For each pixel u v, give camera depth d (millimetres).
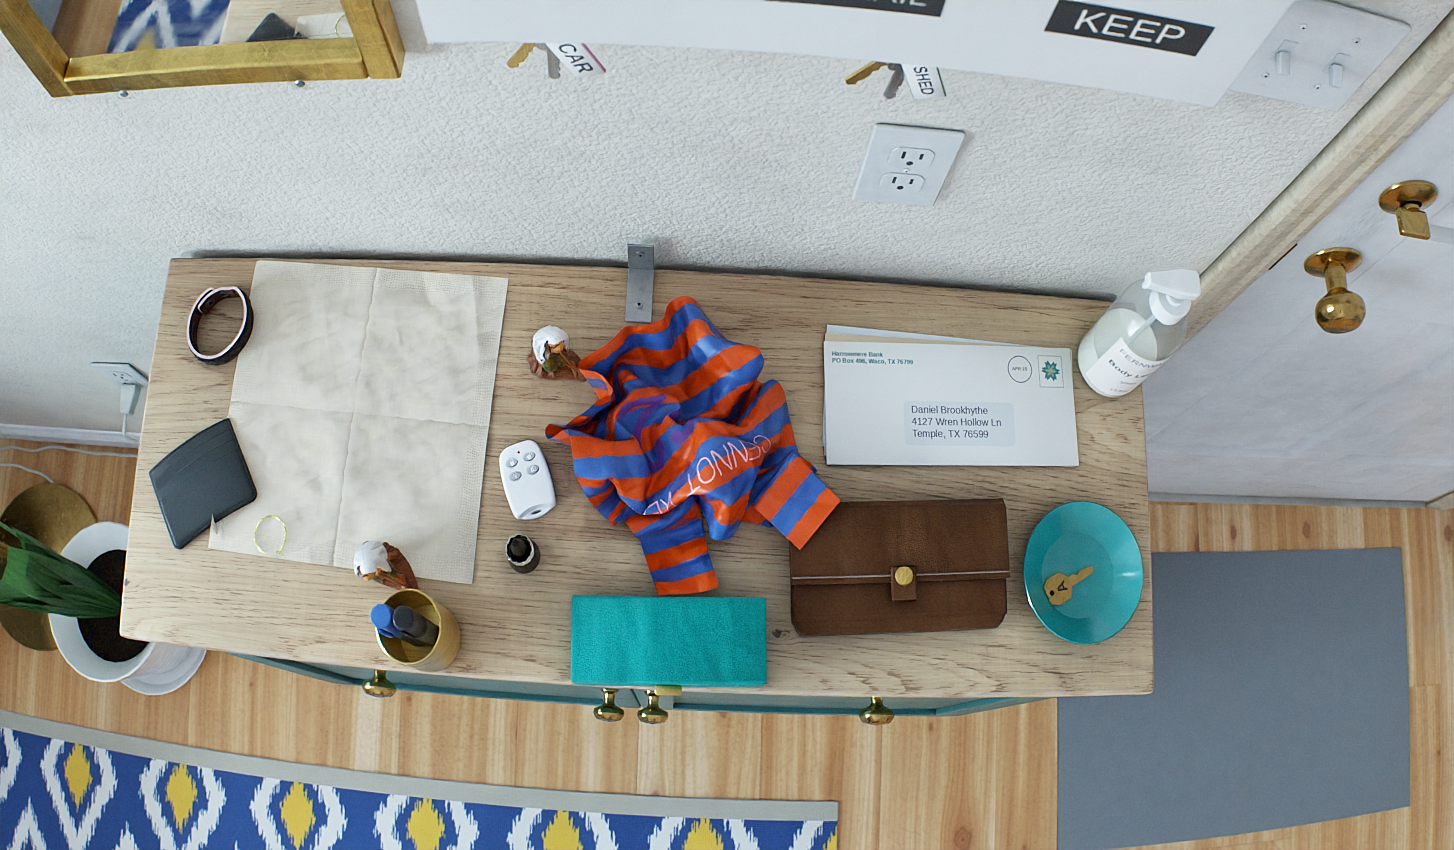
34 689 1641
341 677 1498
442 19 549
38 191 886
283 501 962
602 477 917
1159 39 536
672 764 1700
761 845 1672
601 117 810
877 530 956
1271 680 1780
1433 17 597
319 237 1004
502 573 962
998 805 1712
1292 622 1808
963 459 1006
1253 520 1854
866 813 1698
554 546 970
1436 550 1864
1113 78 576
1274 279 1010
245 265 1016
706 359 976
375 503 968
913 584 942
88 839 1583
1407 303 1033
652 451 966
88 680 1656
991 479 1009
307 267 1018
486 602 954
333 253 1038
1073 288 1065
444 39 567
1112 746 1739
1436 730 1776
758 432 968
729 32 562
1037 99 760
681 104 792
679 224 976
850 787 1707
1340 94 692
